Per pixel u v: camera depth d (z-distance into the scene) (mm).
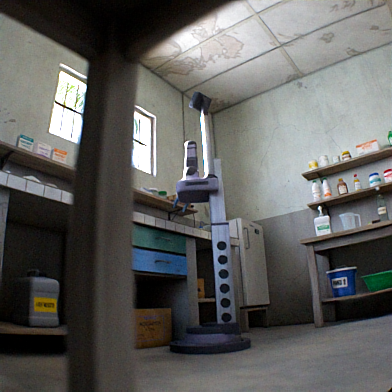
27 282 1541
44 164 2103
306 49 3327
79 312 257
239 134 4143
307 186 3375
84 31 347
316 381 786
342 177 3149
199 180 2037
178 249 2272
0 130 2031
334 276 2527
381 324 1765
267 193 3660
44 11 305
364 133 3106
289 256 3281
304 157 3487
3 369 947
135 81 372
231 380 954
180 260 2255
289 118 3739
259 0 2731
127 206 309
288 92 3841
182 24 321
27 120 2226
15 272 1858
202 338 1709
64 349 1720
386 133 2947
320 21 2928
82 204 296
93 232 274
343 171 3158
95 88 345
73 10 340
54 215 1823
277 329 2726
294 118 3696
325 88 3530
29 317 1458
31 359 1260
